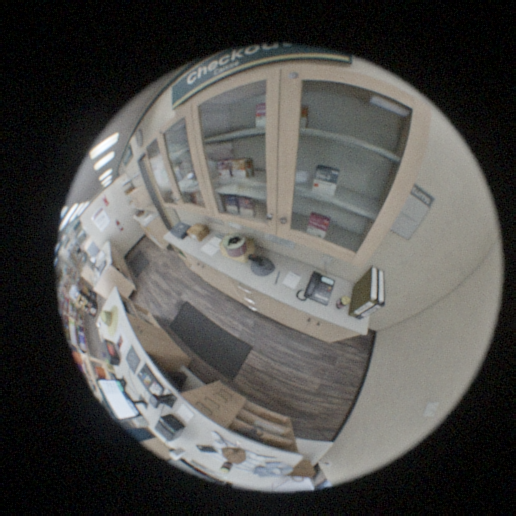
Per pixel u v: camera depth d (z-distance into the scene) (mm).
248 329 1594
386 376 789
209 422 354
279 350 1449
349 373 1222
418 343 638
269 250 1197
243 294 1336
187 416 335
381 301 617
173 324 1497
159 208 1793
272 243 1119
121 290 1349
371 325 1403
